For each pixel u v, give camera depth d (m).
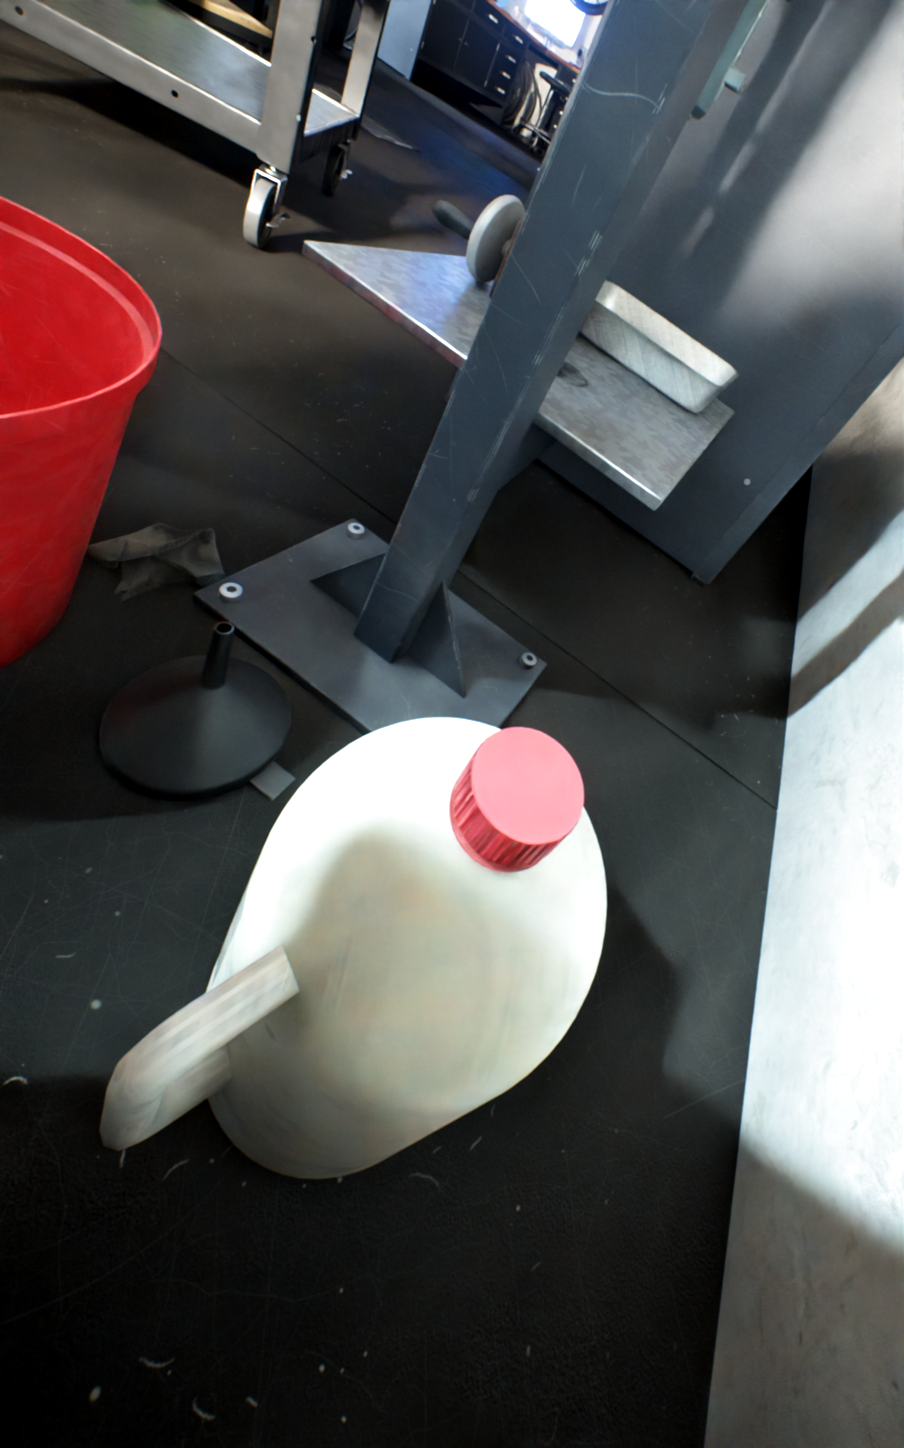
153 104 1.380
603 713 0.671
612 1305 0.333
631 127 0.313
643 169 0.332
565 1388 0.303
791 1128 0.393
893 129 0.684
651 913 0.521
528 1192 0.350
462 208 2.276
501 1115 0.369
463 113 5.146
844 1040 0.399
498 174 3.482
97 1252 0.264
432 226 1.853
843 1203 0.329
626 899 0.518
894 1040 0.365
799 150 0.722
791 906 0.552
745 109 0.724
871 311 0.763
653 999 0.468
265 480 0.669
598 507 1.033
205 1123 0.307
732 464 0.906
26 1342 0.241
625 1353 0.322
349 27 4.907
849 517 1.240
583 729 0.638
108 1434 0.236
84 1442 0.233
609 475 0.453
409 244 1.593
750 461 0.895
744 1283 0.352
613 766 0.622
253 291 0.972
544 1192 0.353
